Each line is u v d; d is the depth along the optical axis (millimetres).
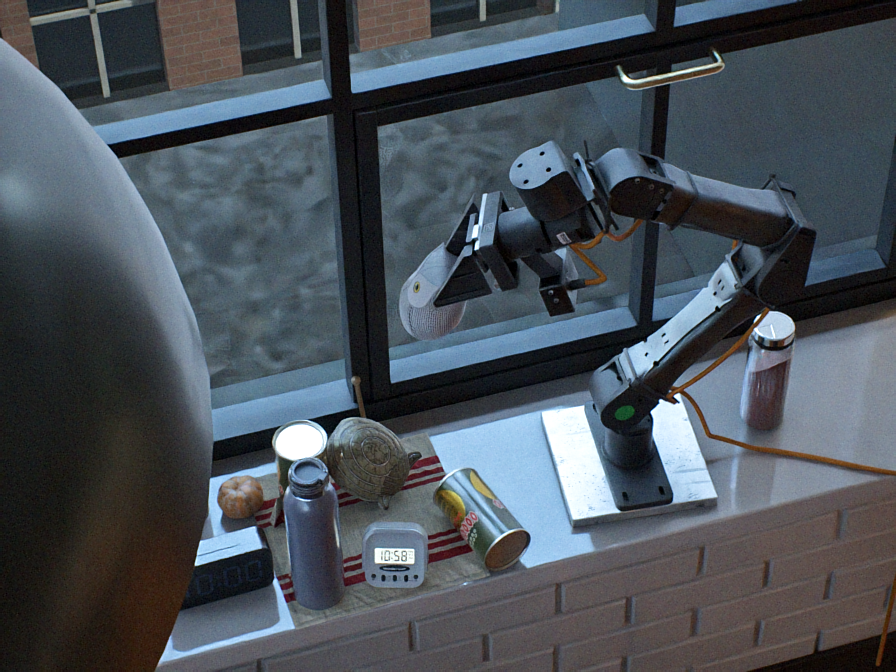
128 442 573
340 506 2651
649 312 2775
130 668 563
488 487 2596
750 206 2396
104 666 551
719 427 2735
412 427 2747
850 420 2739
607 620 3092
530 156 2314
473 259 2371
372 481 2613
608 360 2812
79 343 572
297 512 2410
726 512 2632
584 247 2370
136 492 571
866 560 3193
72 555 543
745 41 2491
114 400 574
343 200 2482
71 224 599
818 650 3339
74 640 539
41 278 574
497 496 2659
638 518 2628
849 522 3107
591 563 2603
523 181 2296
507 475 2684
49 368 558
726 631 3214
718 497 2650
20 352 553
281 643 2525
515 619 3021
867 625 3323
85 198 617
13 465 535
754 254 2475
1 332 552
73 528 545
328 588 2507
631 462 2651
